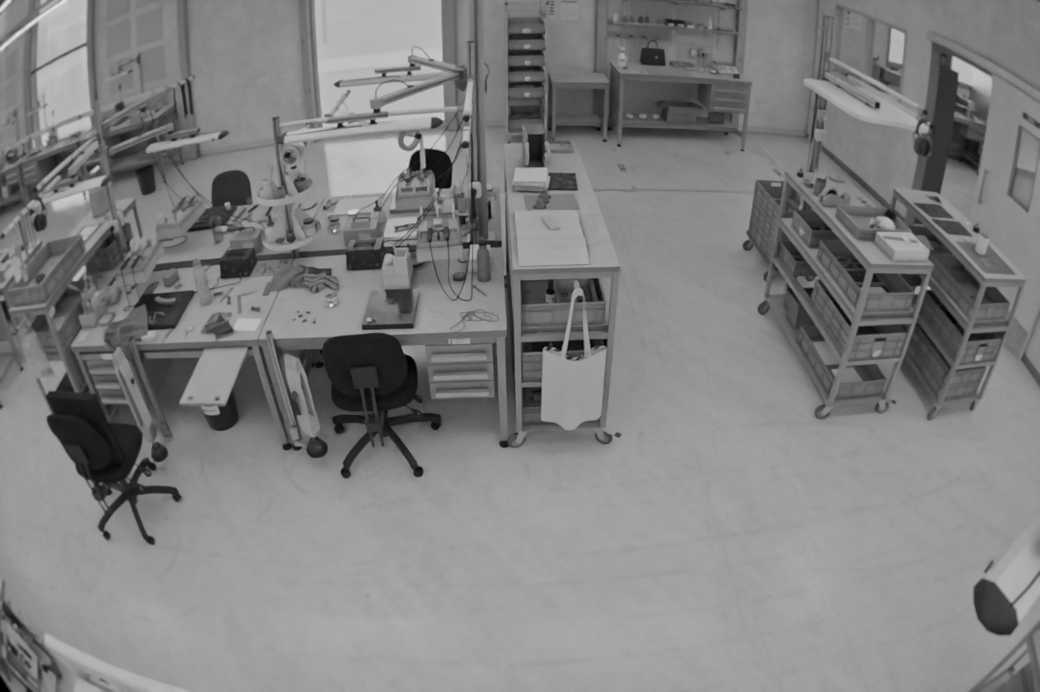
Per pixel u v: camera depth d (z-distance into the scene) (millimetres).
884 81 7231
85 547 2633
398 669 2393
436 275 3472
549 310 3061
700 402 3811
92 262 3554
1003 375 3947
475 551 2944
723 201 6181
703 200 6178
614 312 3040
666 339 4321
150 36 6475
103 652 2107
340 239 3826
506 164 3897
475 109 3339
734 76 7009
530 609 2683
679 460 3431
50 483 2954
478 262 3354
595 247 3039
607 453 3481
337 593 2695
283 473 3287
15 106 6336
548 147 3651
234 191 4704
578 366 3004
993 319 3210
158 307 3175
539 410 3417
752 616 2601
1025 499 2919
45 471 3026
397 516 3100
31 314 2672
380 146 7422
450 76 3095
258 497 3132
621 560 2905
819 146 3962
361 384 2970
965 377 3466
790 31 7292
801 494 3191
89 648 2090
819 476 3288
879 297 3196
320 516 3066
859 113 2984
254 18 6676
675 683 2346
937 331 3575
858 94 3274
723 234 5593
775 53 7481
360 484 3261
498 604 2702
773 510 3115
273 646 2407
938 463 3286
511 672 2412
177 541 2814
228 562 2760
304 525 3009
